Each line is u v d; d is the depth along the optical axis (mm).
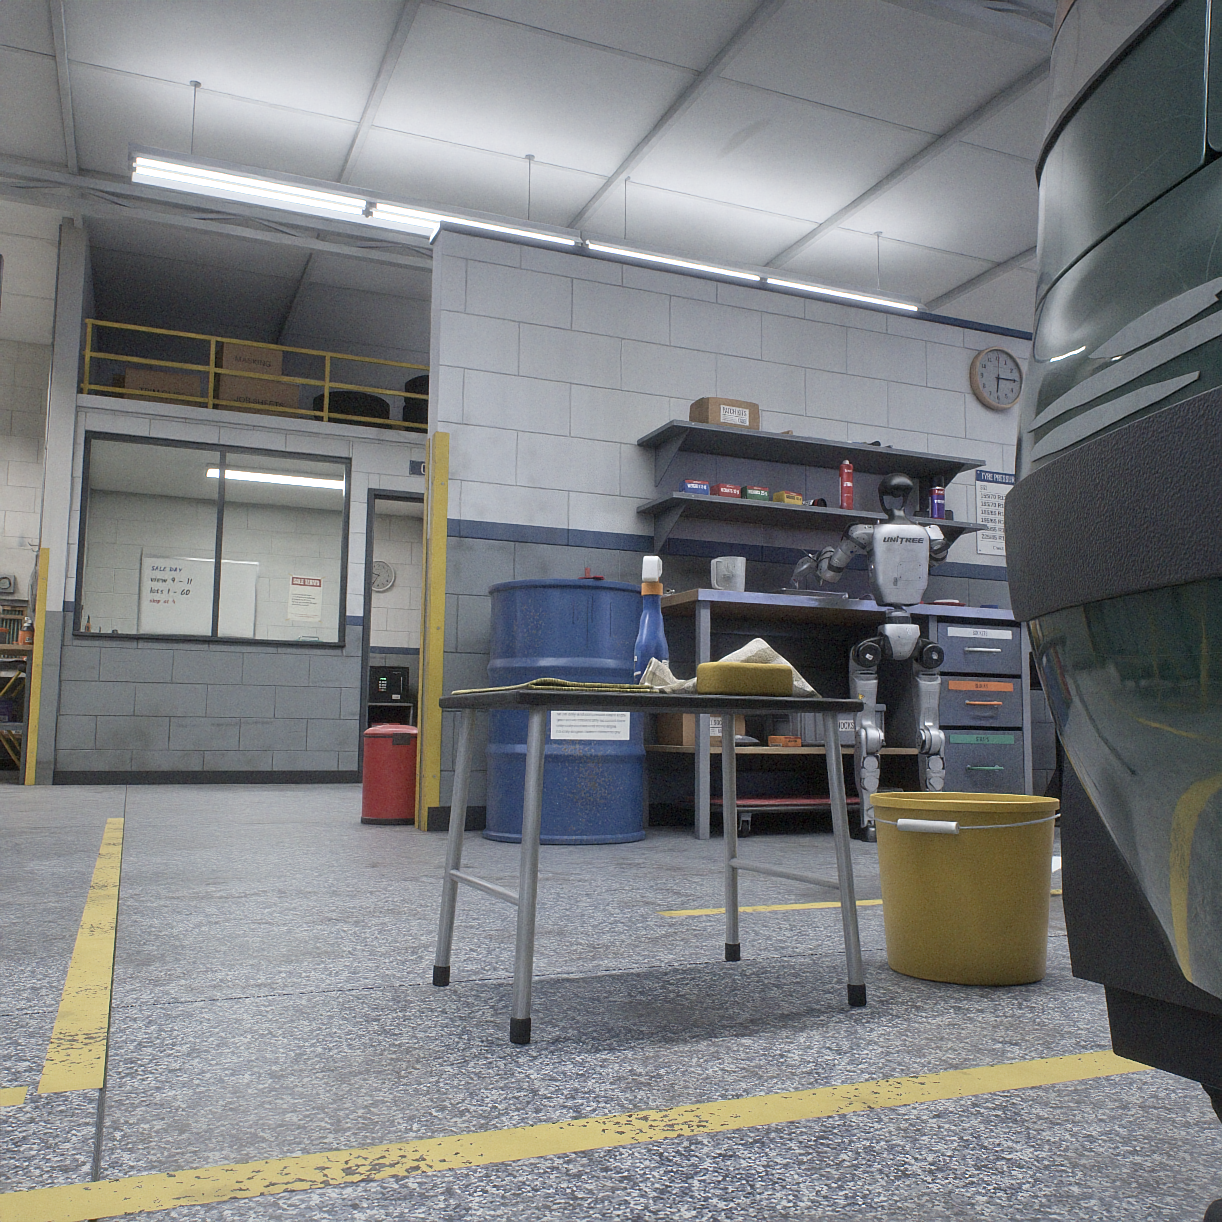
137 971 1705
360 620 7998
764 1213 869
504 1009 1500
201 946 1908
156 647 7459
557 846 3666
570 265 4595
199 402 8022
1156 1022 650
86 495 7401
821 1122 1075
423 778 4205
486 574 4339
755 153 6532
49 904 2338
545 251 4556
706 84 5739
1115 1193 914
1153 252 504
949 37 5424
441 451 4308
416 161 6670
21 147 6557
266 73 5791
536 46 5537
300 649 7819
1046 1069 1255
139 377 7878
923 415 5233
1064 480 542
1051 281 621
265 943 1942
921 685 4071
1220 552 435
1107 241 555
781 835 4169
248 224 7528
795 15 5274
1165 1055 646
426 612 4312
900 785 4578
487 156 6603
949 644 4454
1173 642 471
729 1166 963
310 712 7808
